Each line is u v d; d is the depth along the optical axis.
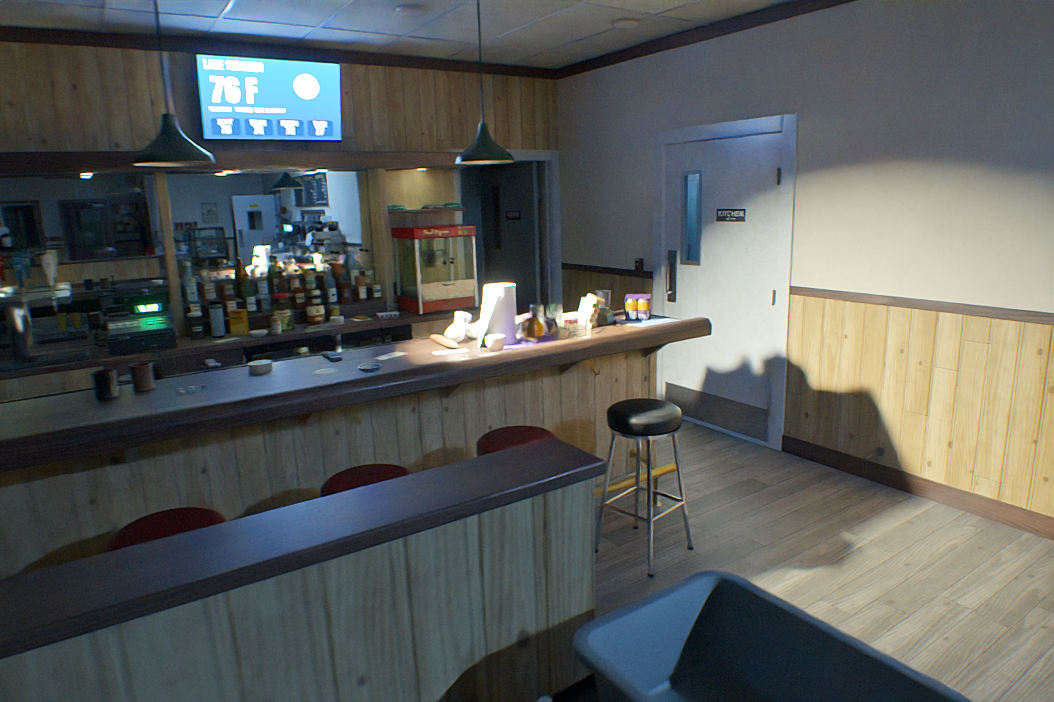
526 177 6.465
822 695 1.133
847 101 3.920
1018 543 3.327
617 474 3.990
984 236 3.419
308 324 4.909
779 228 4.418
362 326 4.869
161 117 4.482
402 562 1.119
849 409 4.209
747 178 4.594
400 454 3.179
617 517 3.789
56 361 3.899
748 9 4.284
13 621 0.835
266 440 2.820
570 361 3.115
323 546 1.018
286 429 2.860
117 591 0.901
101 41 4.205
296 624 1.032
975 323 3.518
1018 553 3.236
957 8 3.354
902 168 3.716
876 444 4.093
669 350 5.470
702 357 5.183
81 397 2.563
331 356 3.051
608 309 3.914
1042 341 3.268
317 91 4.837
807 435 4.494
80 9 3.724
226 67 4.467
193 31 4.332
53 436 2.049
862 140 3.882
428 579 1.153
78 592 0.900
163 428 2.205
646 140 5.331
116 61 4.285
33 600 0.881
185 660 0.947
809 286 4.319
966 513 3.666
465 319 3.333
